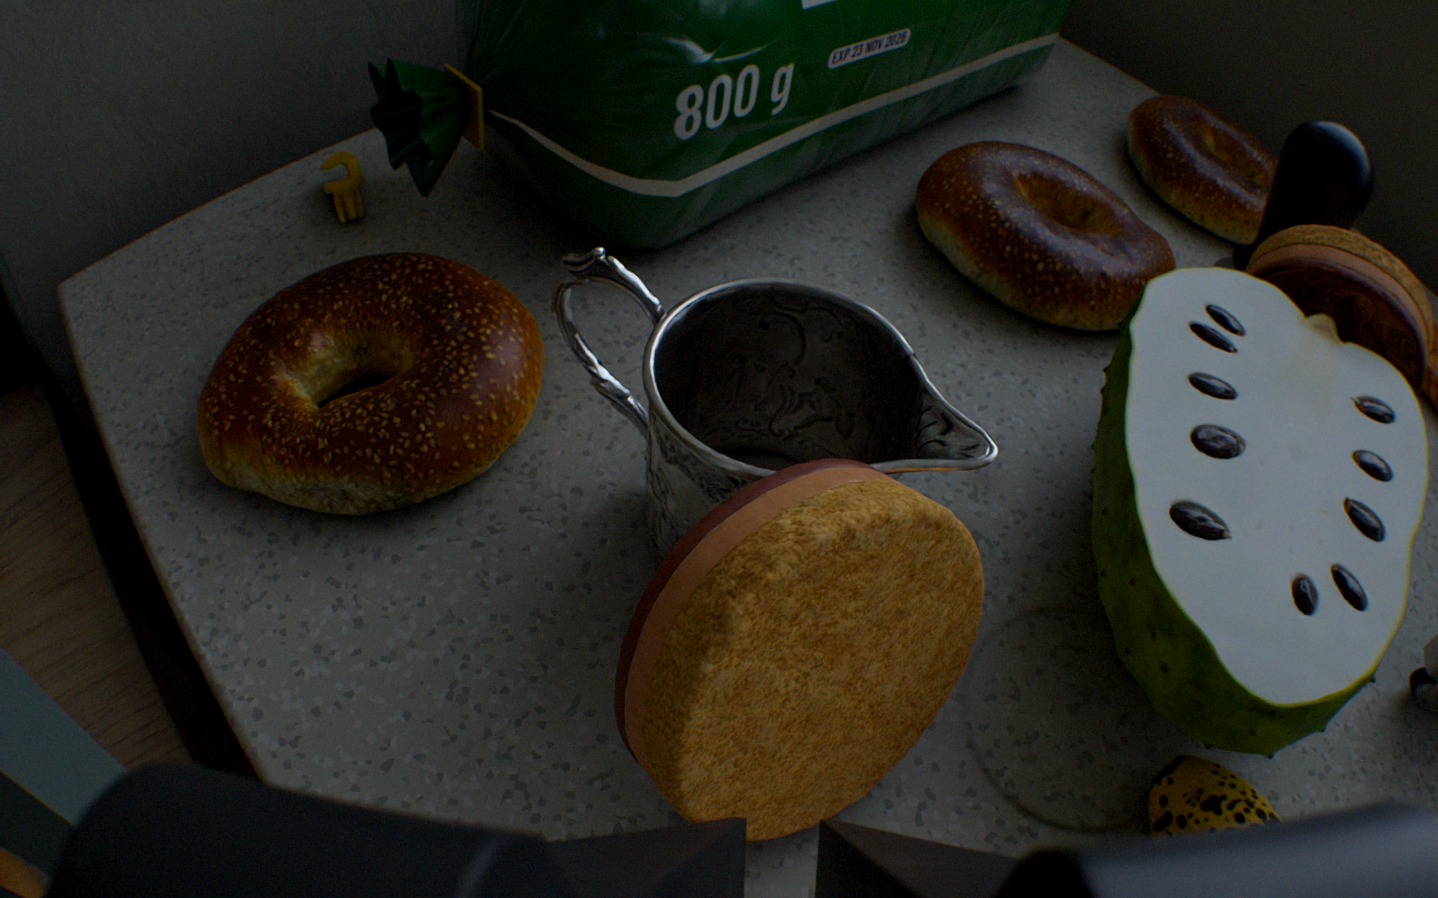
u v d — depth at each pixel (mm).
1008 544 266
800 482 173
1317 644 180
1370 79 417
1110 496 213
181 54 307
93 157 304
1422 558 279
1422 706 238
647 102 265
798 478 175
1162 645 188
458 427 243
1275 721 172
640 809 208
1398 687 244
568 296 233
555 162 289
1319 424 225
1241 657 177
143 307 294
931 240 344
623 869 62
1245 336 244
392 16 372
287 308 262
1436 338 346
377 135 370
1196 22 492
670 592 165
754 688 164
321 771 203
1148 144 392
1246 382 231
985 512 272
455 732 214
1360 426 227
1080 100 455
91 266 307
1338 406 231
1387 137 427
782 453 276
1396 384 243
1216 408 223
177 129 329
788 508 166
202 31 307
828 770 191
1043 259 313
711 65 266
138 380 272
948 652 199
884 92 345
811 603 164
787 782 184
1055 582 259
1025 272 314
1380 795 219
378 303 263
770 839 206
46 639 259
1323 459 217
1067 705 234
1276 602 186
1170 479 206
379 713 214
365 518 249
